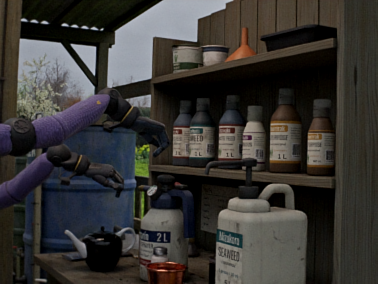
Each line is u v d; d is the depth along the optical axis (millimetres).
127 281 1571
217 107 2110
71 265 1763
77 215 2760
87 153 2780
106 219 2818
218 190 2077
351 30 1298
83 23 4130
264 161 1691
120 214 2885
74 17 4017
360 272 1300
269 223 1239
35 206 2772
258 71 1726
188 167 1912
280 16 1804
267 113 1845
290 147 1564
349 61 1292
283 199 1756
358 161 1300
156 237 1558
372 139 1325
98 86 4107
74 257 1833
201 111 1943
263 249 1230
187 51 2028
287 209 1327
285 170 1562
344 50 1285
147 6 3622
